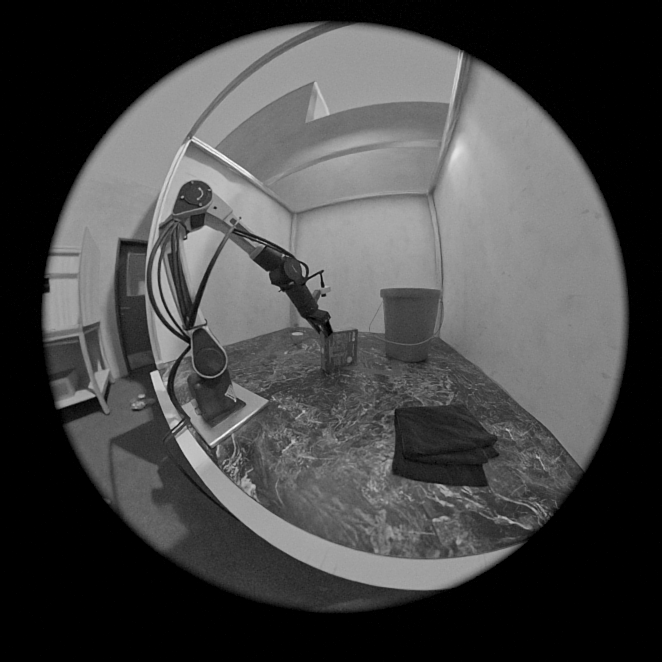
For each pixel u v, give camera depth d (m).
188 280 0.163
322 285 0.407
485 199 0.253
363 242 0.948
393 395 0.311
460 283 0.551
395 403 0.280
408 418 0.209
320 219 1.032
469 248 0.425
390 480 0.116
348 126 0.847
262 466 0.131
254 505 0.075
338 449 0.175
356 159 0.912
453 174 0.377
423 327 0.450
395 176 0.844
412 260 0.847
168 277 0.136
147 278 0.083
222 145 1.618
